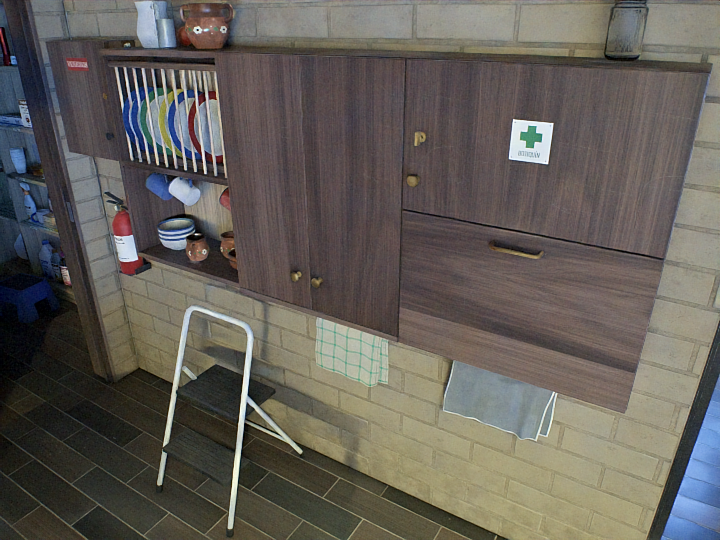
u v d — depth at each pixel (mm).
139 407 2830
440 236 1415
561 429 1789
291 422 2558
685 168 1060
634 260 1177
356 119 1417
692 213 1346
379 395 2178
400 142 1374
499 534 2116
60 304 3859
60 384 3007
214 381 2282
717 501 2248
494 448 1969
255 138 1626
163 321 2828
